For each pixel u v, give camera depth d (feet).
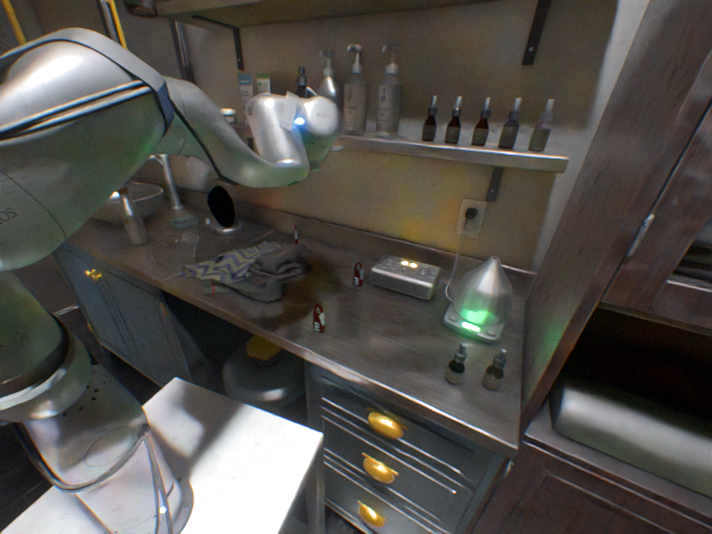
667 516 1.617
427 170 2.878
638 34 1.779
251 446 2.011
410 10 2.410
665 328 2.406
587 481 1.775
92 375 1.283
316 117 1.528
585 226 1.660
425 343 2.271
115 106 0.726
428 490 2.291
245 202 4.323
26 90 0.616
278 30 3.020
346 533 3.474
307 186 3.672
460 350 1.823
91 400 1.151
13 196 0.625
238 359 3.648
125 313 4.076
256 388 3.287
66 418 1.089
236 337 4.421
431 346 2.244
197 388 2.399
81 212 0.743
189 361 3.772
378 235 3.406
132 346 4.578
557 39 2.069
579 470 1.770
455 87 2.481
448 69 2.452
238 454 1.962
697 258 1.207
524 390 1.907
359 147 2.470
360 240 3.550
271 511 1.694
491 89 2.368
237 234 3.999
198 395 2.342
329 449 2.811
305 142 1.649
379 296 2.816
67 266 4.485
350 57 2.789
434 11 2.337
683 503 1.557
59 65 0.651
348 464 2.724
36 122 0.616
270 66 3.233
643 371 2.253
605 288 1.329
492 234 2.832
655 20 1.532
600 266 1.282
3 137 0.584
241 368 3.526
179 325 3.500
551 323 1.751
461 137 2.615
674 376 2.201
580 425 1.792
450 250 3.107
